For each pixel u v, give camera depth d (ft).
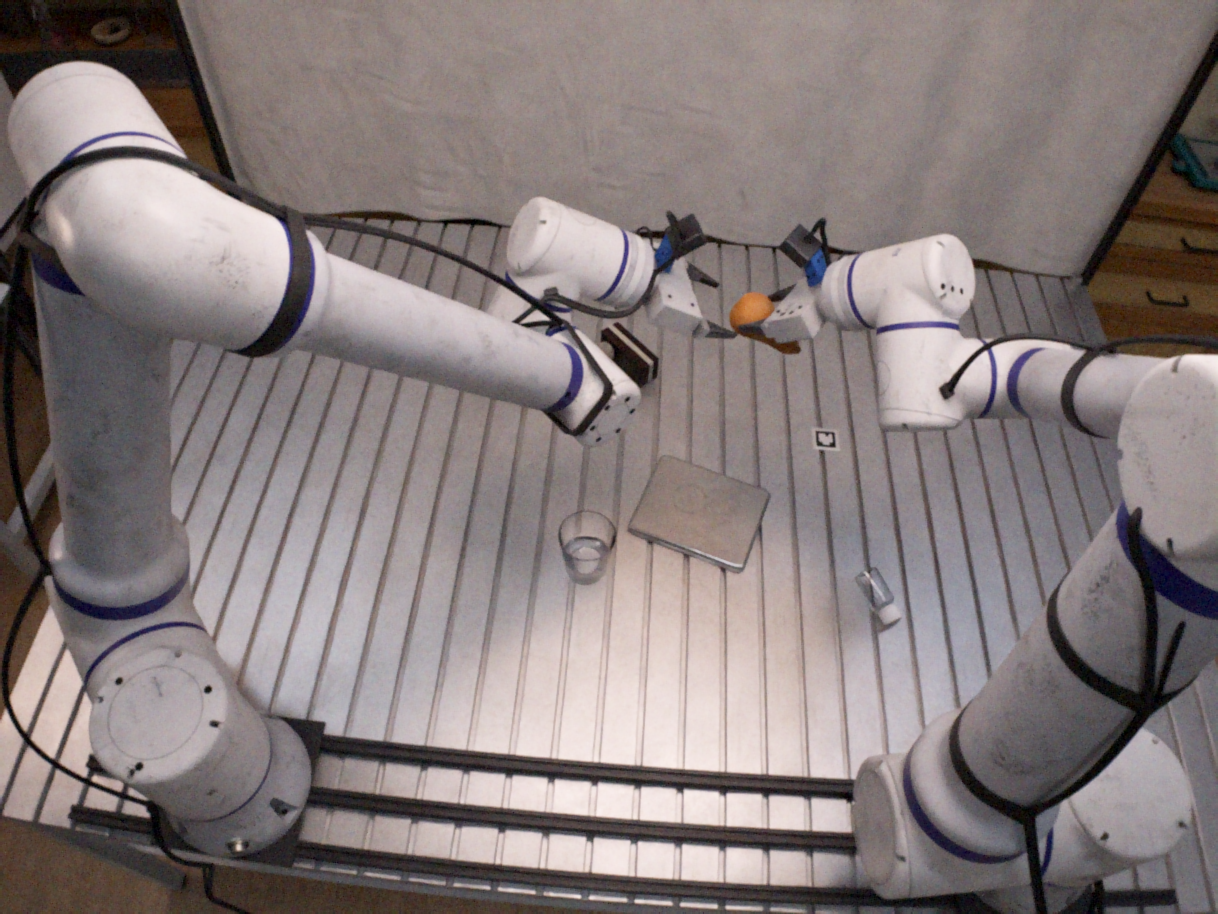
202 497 4.605
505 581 4.377
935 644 4.235
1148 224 6.261
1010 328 5.607
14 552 6.287
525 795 3.744
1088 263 5.794
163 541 3.034
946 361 3.232
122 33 7.003
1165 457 1.544
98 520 2.752
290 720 3.812
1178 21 4.373
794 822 3.704
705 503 4.639
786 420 5.114
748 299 4.039
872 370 5.381
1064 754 2.135
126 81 2.187
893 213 5.729
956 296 3.231
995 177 5.413
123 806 3.611
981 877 2.725
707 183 5.697
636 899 3.496
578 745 3.888
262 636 4.141
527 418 5.007
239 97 5.343
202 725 2.861
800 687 4.126
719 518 4.585
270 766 3.338
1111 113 4.904
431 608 4.271
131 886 5.481
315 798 3.629
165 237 1.795
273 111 5.378
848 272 3.478
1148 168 5.070
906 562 4.515
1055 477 4.881
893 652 4.205
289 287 2.065
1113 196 5.365
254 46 5.010
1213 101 6.043
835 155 5.421
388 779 3.759
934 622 4.308
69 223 1.789
